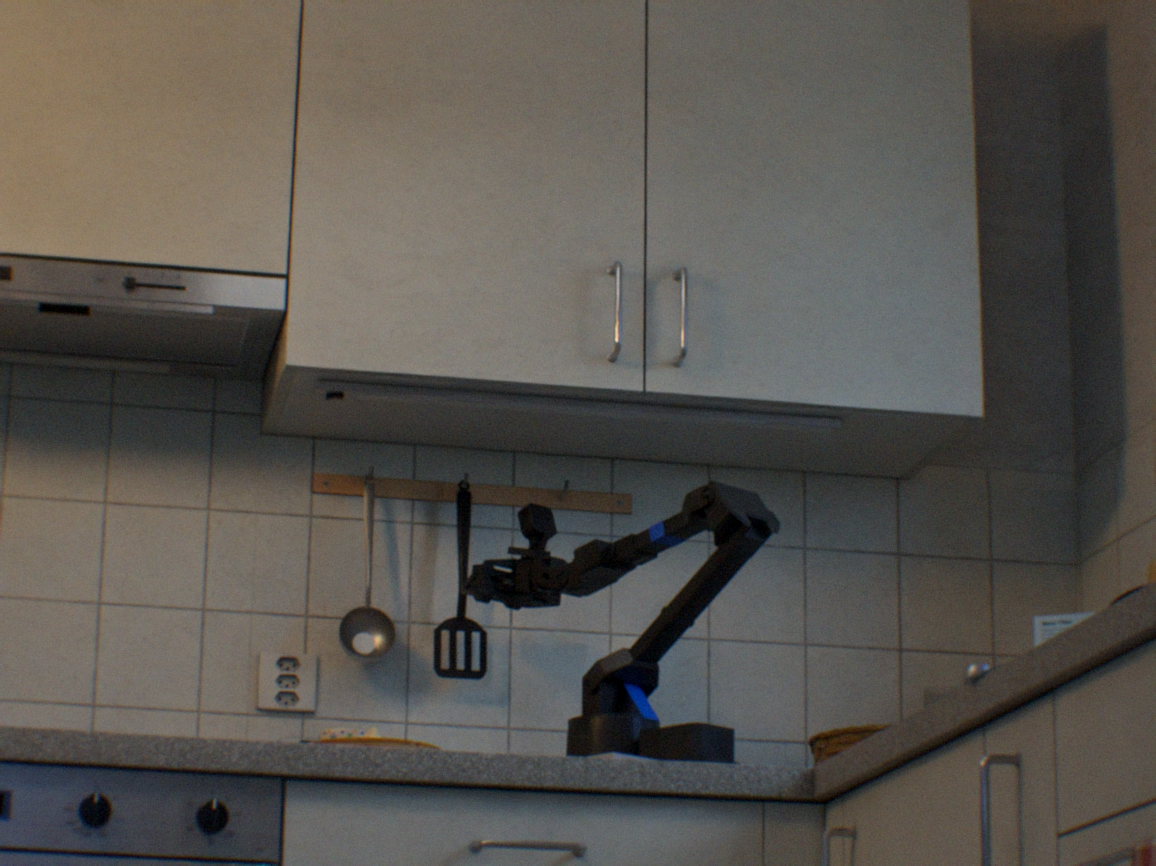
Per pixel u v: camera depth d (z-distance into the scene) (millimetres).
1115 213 4152
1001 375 4264
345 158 3760
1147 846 2288
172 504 3923
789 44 3953
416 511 3996
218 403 3979
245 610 3901
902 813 3079
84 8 3742
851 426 3899
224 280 3670
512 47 3859
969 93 3992
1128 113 4125
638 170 3846
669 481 4090
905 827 3064
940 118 3970
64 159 3675
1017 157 4380
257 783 3243
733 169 3877
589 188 3823
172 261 3666
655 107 3879
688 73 3905
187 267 3673
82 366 3933
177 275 3658
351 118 3778
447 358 3709
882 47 3983
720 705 4008
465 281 3745
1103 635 2483
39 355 3889
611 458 4086
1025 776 2706
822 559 4105
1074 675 2592
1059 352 4297
